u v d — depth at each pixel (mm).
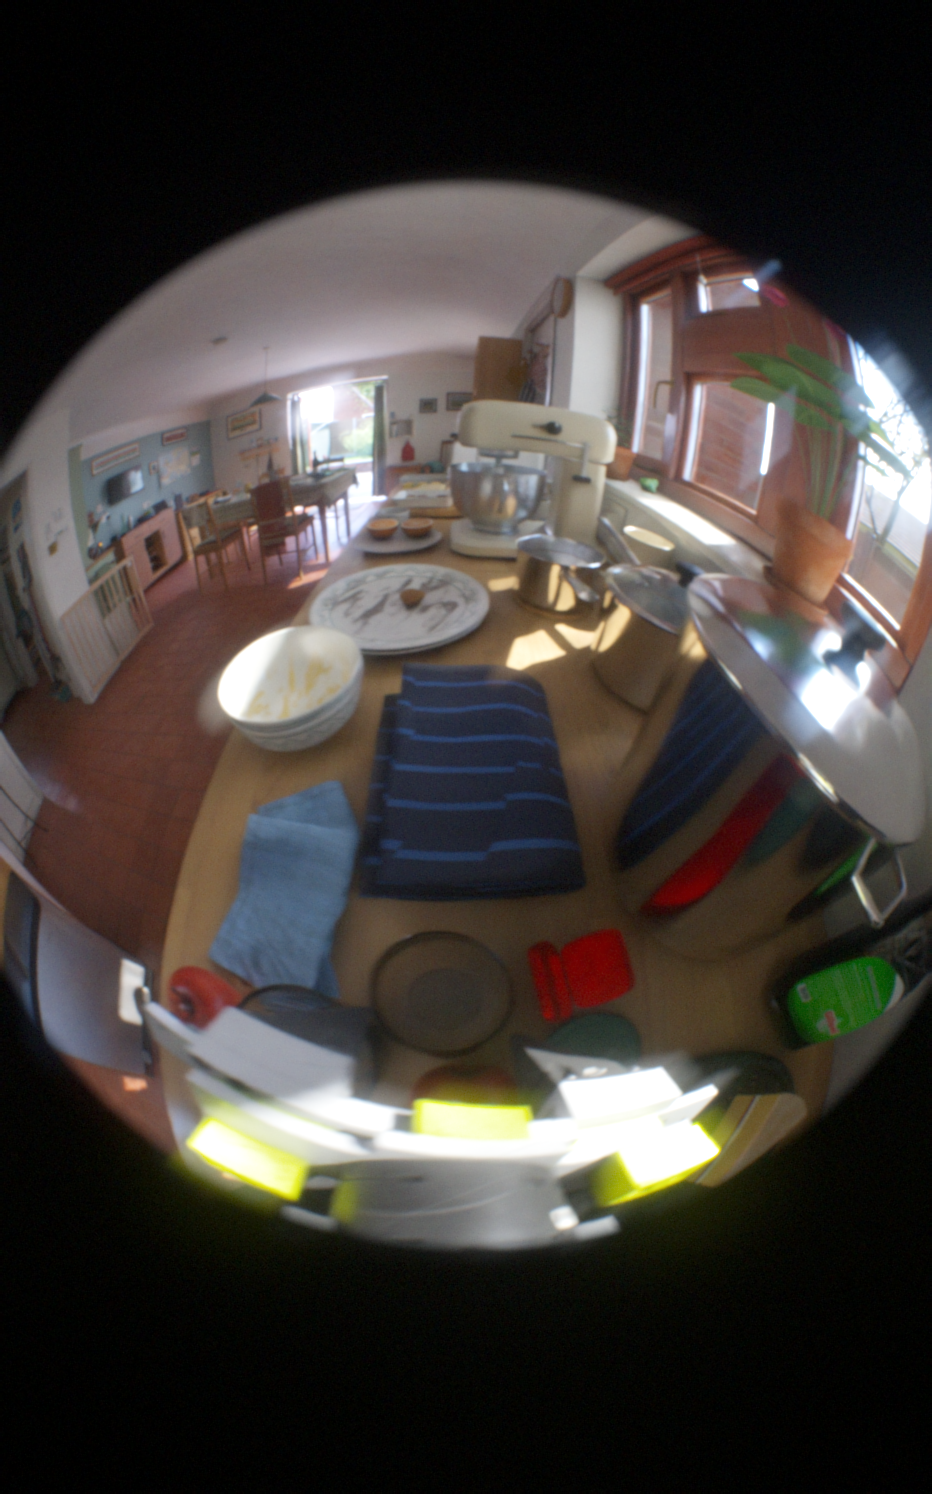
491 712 339
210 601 2548
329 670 395
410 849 253
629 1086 64
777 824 112
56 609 1077
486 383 1710
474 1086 120
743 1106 65
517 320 1455
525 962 225
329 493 2461
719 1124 65
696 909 169
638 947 227
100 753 1327
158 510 2721
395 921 245
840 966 95
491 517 673
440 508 927
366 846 283
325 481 2393
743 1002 168
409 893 255
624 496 703
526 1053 104
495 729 329
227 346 1141
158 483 2713
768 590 173
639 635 359
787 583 333
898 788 67
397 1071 156
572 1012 183
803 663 115
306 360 2437
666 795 185
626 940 233
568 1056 98
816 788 91
